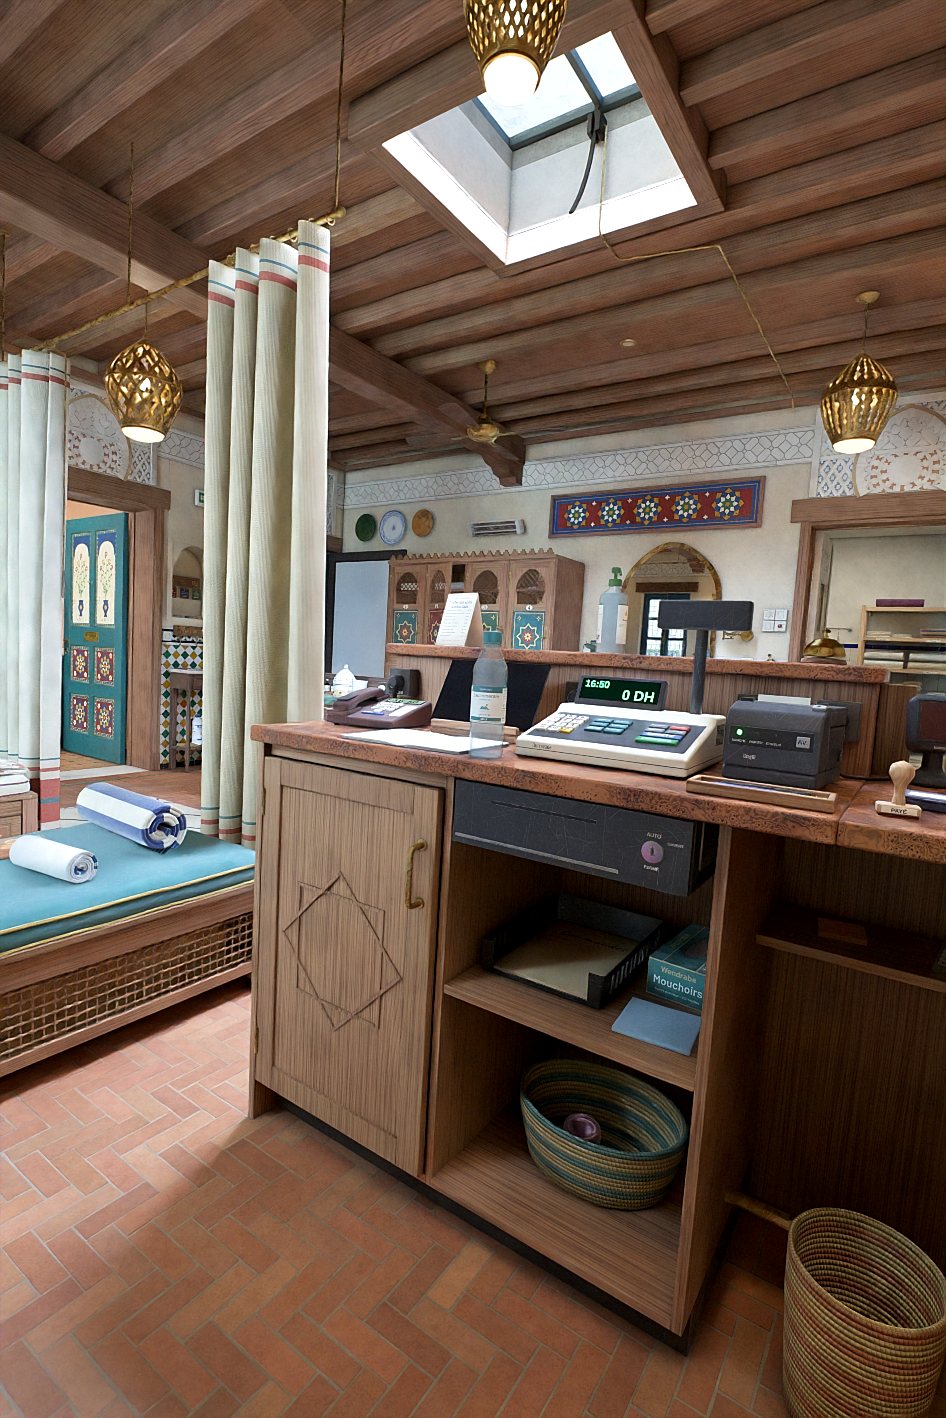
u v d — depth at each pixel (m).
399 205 2.919
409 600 6.459
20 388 3.254
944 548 7.535
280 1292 1.153
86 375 4.899
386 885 1.319
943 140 2.390
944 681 7.585
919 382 4.260
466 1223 1.319
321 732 1.434
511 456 5.146
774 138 2.404
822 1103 1.347
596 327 3.876
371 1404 0.986
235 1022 1.978
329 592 7.088
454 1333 1.100
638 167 2.871
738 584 4.975
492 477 6.114
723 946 0.990
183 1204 1.324
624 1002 1.237
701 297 3.542
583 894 1.627
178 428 5.576
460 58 2.200
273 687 2.358
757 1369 1.066
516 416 5.369
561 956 1.395
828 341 3.859
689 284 3.555
